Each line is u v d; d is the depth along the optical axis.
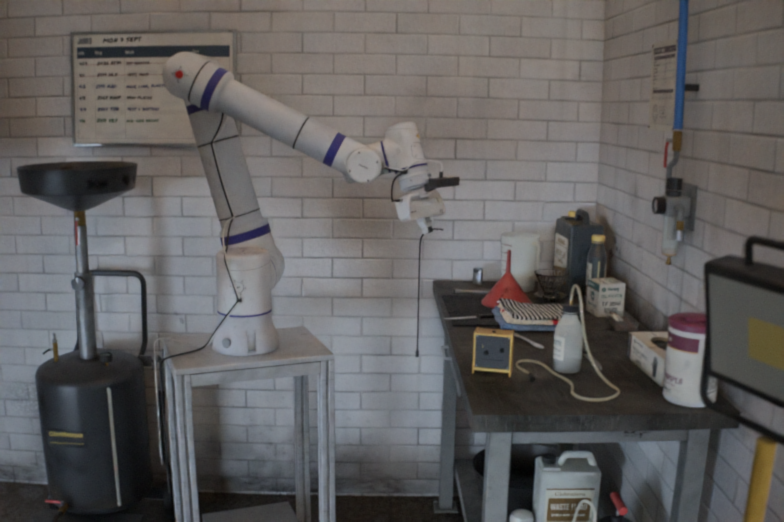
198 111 2.267
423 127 2.838
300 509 2.591
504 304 2.361
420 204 2.312
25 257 2.888
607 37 2.748
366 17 2.755
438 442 3.079
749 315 0.960
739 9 1.682
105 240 2.885
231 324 2.198
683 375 1.678
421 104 2.821
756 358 0.964
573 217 2.808
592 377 1.880
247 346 2.190
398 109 2.823
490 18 2.767
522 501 2.584
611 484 2.636
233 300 2.182
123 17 2.726
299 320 2.966
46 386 2.478
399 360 3.008
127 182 2.474
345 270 2.933
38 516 2.576
